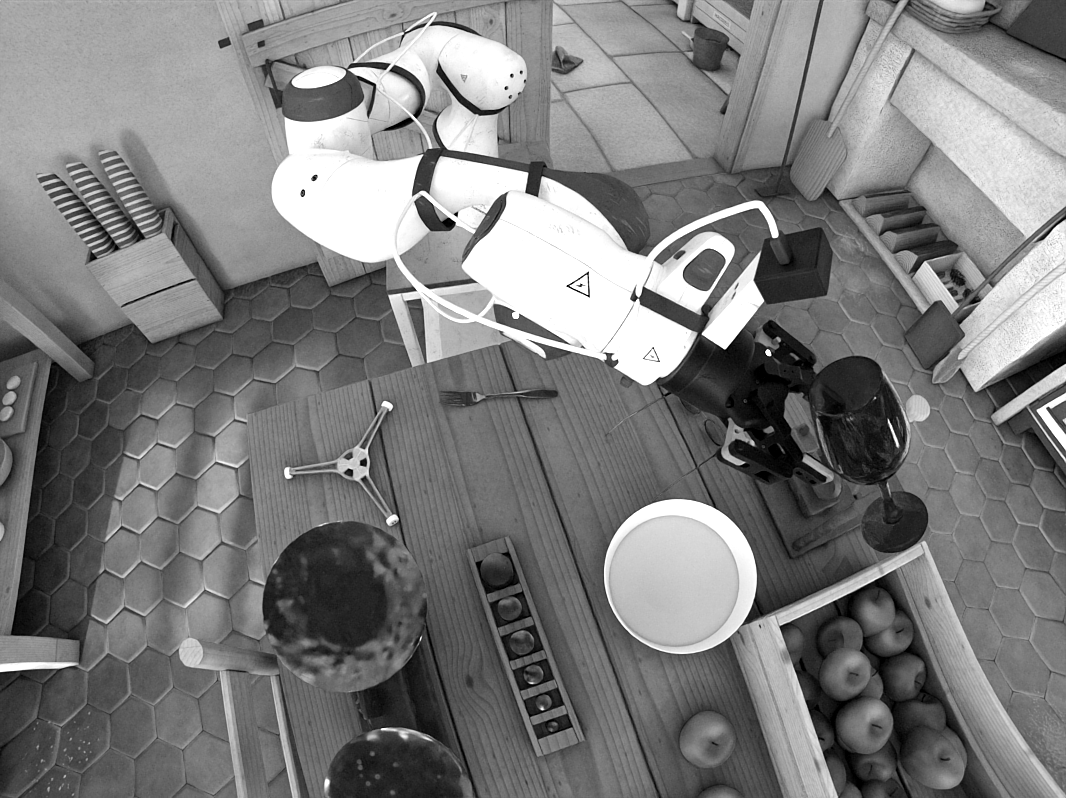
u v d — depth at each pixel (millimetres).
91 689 1257
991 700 497
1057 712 1204
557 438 846
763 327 455
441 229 567
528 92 1619
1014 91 1248
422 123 1546
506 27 1394
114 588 1414
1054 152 1229
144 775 1155
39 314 1516
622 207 471
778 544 756
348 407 875
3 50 1031
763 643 590
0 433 1438
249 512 1557
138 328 1913
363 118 623
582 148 2368
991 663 1268
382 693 609
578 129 2445
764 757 607
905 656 602
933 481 1572
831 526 635
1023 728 1184
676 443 839
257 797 537
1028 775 475
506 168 517
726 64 2835
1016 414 1627
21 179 1268
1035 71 1292
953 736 540
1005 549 1437
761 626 589
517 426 856
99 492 1572
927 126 1597
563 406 873
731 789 558
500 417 863
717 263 378
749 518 777
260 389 1769
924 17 1447
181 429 1693
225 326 1902
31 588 1405
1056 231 1274
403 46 754
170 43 1149
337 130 597
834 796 460
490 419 862
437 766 519
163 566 1464
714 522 714
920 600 607
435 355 1564
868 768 547
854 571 729
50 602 1387
